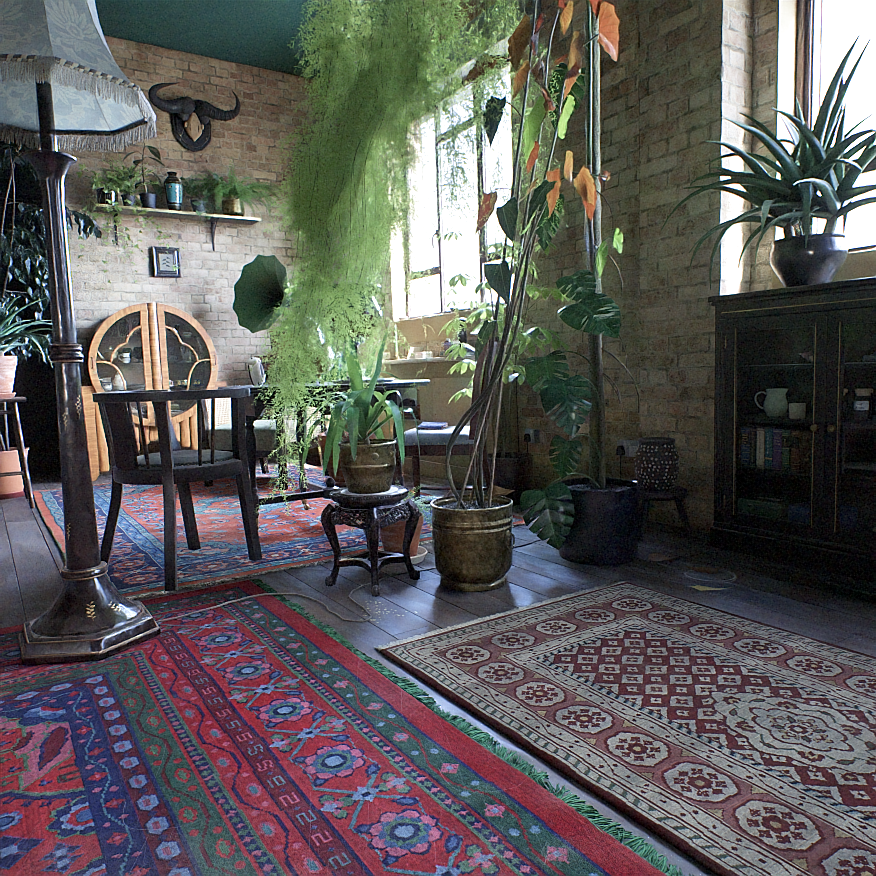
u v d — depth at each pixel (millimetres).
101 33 2008
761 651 1868
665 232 3262
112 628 2017
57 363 2009
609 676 1749
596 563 2736
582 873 1076
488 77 2382
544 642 1977
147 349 5615
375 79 2291
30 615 2376
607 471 3993
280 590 2562
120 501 2808
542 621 2140
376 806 1258
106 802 1295
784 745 1411
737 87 3026
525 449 4581
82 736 1539
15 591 2655
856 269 2782
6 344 4459
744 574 2570
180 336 6059
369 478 2476
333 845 1158
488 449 4560
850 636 1972
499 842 1152
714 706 1580
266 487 4858
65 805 1290
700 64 3045
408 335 5668
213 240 6161
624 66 3661
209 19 5427
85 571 2045
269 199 6437
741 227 3111
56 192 1971
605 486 2938
